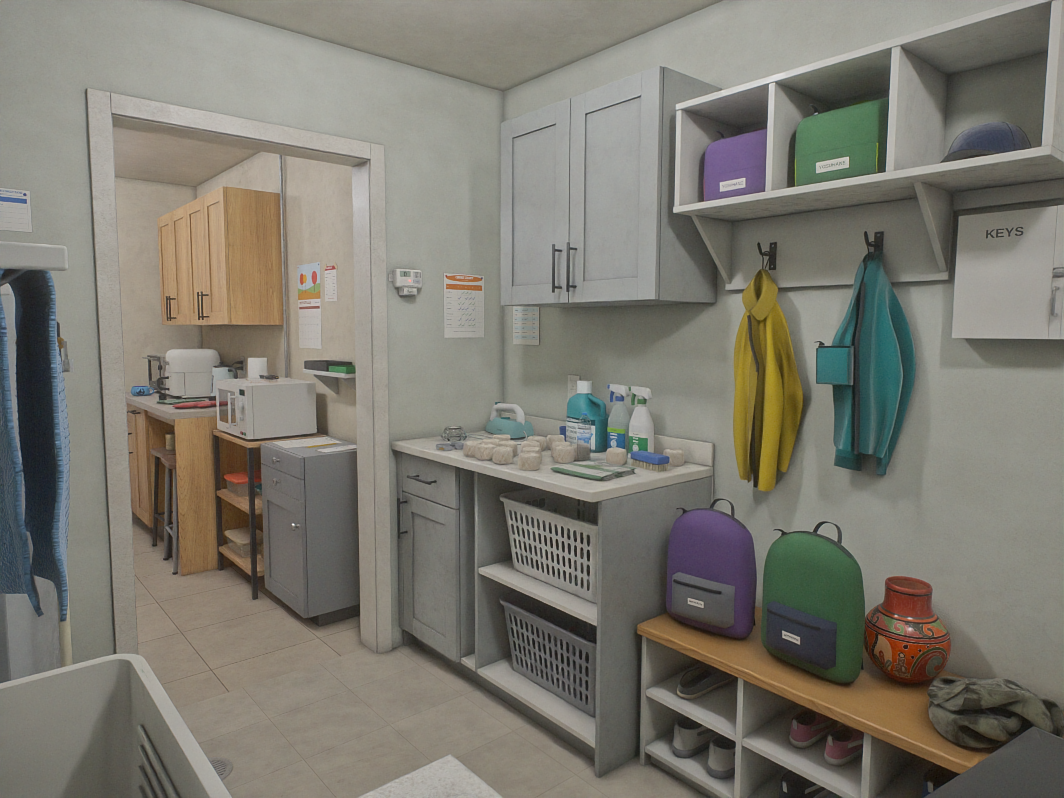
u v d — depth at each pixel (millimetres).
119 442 2250
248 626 3198
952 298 1810
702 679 2205
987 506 1775
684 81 2163
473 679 2706
